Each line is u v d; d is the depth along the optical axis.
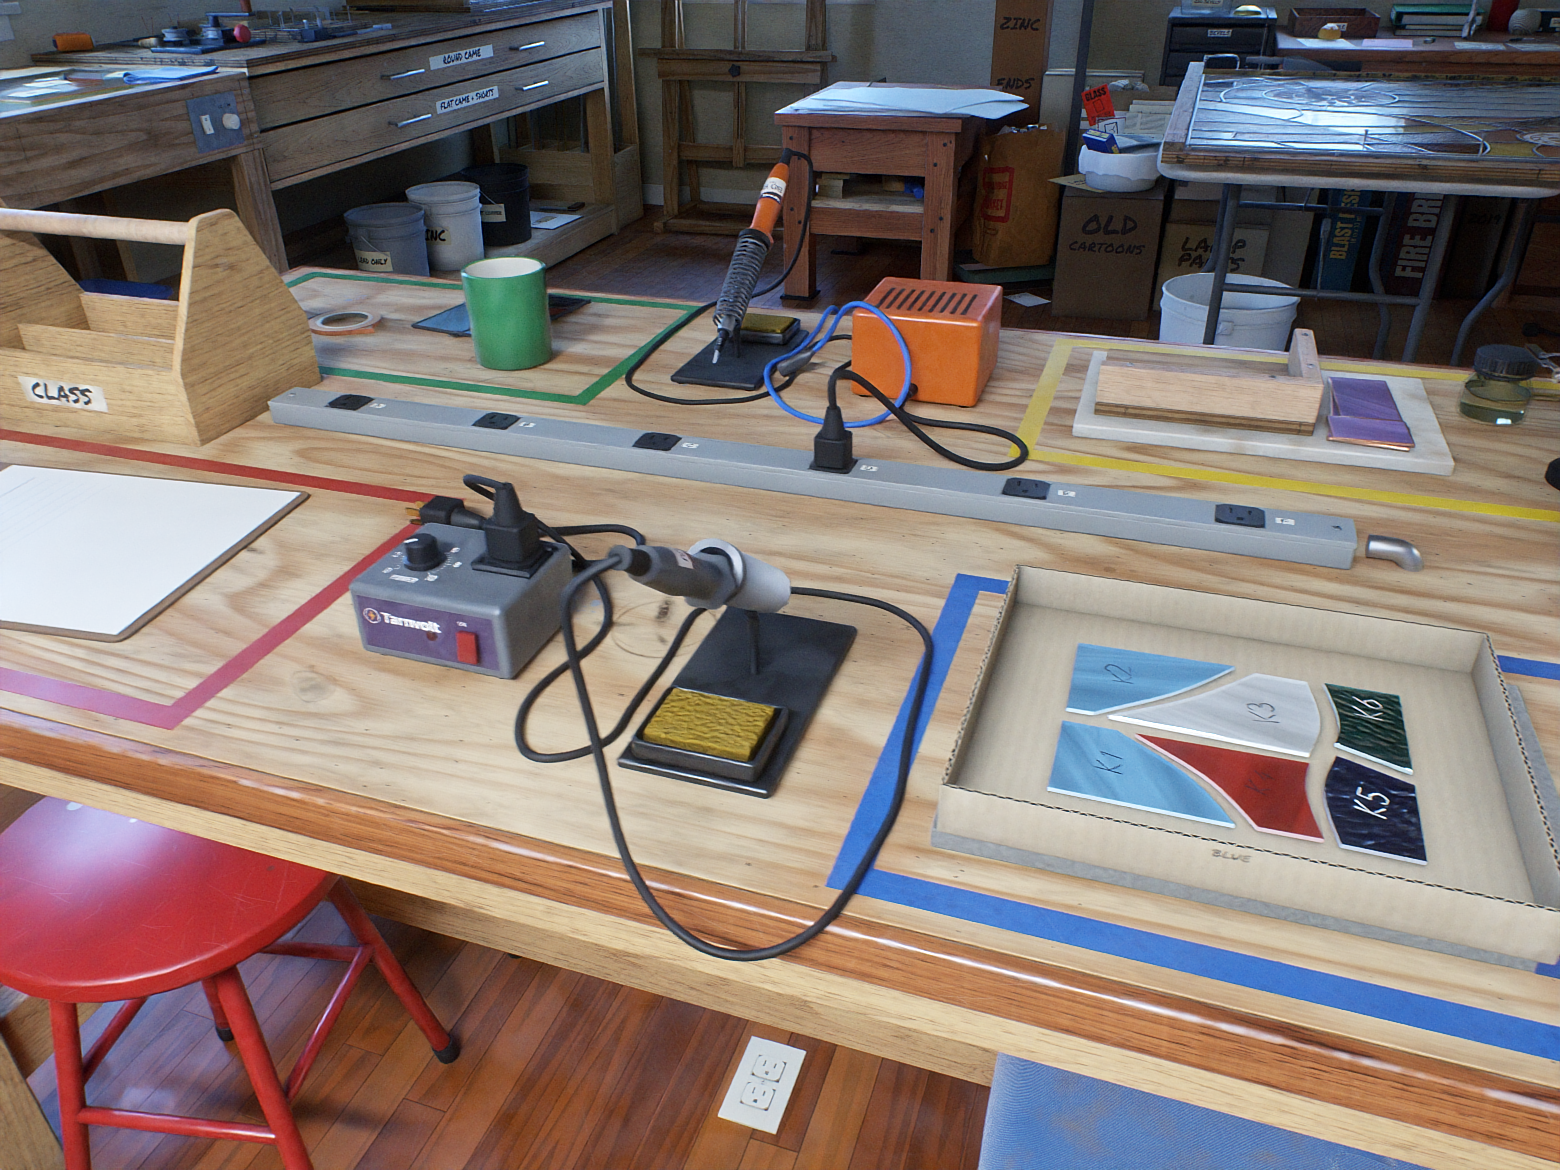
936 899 0.560
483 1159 1.295
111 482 0.976
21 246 1.155
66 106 2.337
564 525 0.903
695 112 5.043
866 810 0.616
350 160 3.254
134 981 0.940
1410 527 0.874
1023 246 3.978
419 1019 1.346
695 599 0.601
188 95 2.610
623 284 4.213
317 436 1.063
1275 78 3.010
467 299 1.174
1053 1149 0.782
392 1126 1.332
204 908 1.000
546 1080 1.380
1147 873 0.551
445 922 1.391
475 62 3.730
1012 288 4.056
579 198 4.891
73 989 0.937
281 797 0.641
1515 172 2.052
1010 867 0.578
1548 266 3.673
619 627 0.775
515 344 1.182
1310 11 4.075
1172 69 3.885
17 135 2.250
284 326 1.121
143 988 0.946
